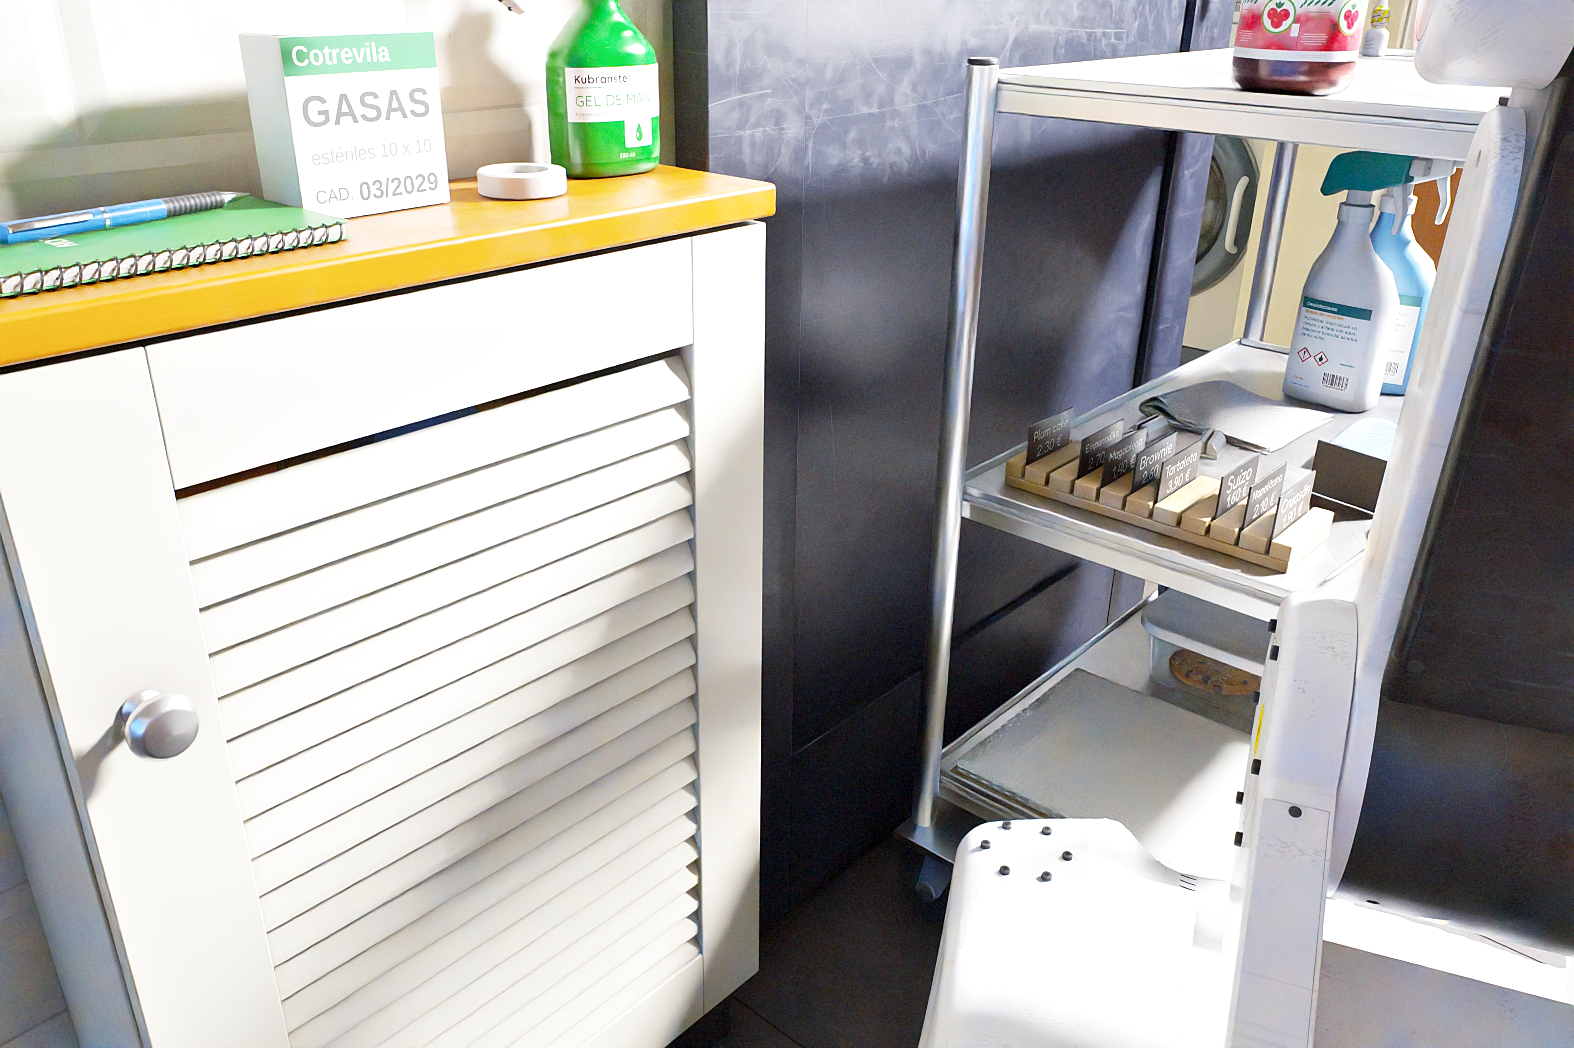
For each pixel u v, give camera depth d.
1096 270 1.428
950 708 1.449
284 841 0.679
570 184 0.794
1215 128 0.848
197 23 0.665
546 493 0.757
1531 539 0.521
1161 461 1.076
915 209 1.126
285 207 0.656
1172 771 1.221
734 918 1.046
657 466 0.820
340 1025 0.750
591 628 0.820
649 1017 0.993
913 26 1.048
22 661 0.570
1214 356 1.497
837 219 1.046
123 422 0.546
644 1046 1.000
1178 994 0.727
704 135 0.893
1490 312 0.485
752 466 0.888
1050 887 0.810
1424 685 0.573
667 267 0.768
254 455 0.597
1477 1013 0.607
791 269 1.004
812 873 1.317
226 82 0.685
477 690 0.757
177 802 0.620
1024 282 1.312
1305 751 0.587
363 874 0.729
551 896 0.863
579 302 0.723
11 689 0.604
